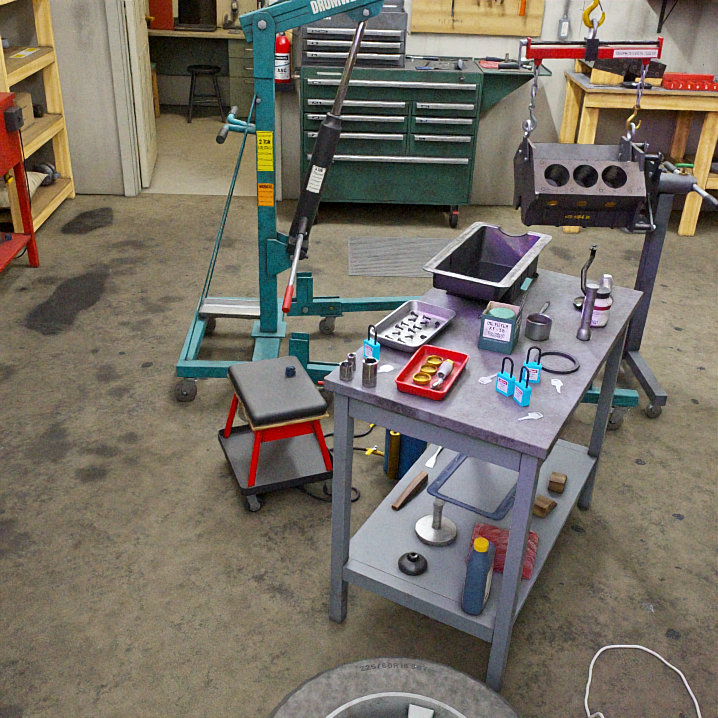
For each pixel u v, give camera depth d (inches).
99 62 201.94
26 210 168.96
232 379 108.73
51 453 117.90
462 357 80.07
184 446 120.57
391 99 188.63
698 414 133.42
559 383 77.80
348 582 97.77
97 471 114.65
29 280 169.35
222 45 300.60
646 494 114.61
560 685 85.92
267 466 110.62
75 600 93.74
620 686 86.09
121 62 201.46
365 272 178.83
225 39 299.63
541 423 71.78
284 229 200.69
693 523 109.53
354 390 75.91
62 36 198.87
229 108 311.82
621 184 123.25
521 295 95.24
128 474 114.31
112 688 83.60
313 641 89.82
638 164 121.65
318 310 149.62
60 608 92.62
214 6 287.21
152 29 281.31
